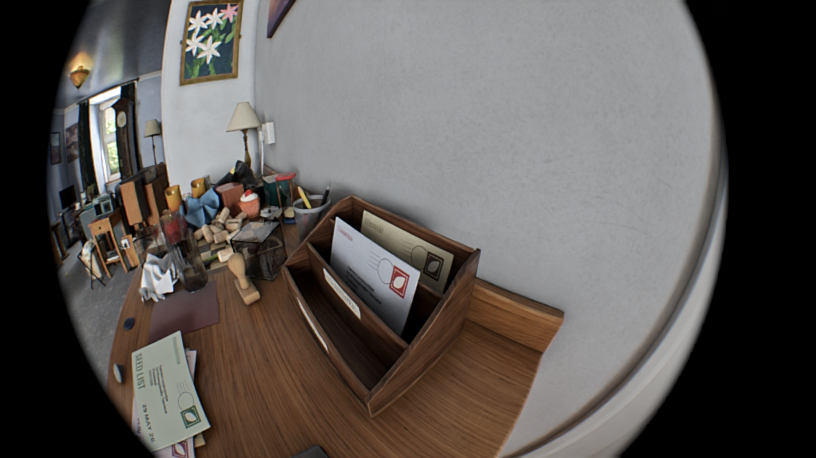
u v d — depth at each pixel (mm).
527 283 197
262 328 223
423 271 230
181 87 775
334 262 297
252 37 1035
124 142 1563
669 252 57
